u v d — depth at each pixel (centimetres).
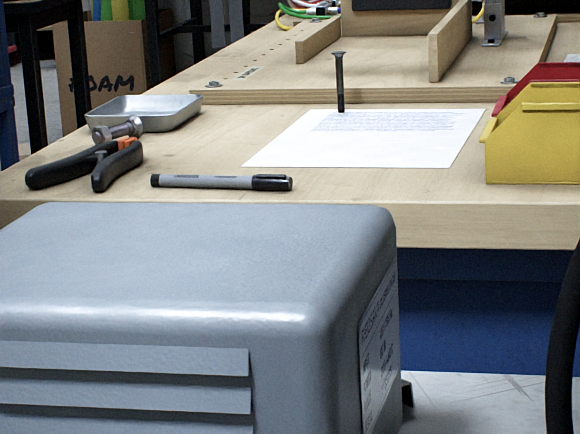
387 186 129.0
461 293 132.1
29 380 39.3
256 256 42.0
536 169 126.4
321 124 158.4
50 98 660.7
